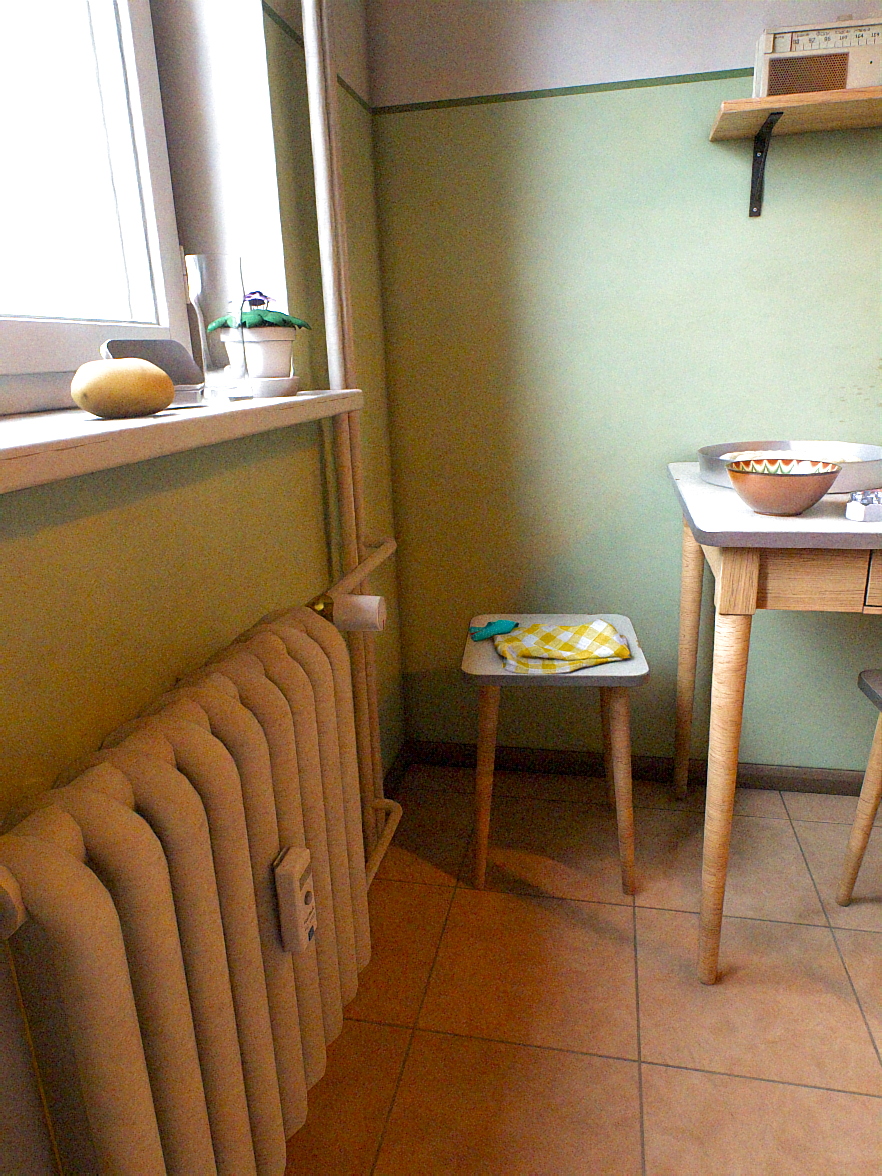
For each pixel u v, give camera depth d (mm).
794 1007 1198
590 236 1542
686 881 1489
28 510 667
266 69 1095
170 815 599
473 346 1648
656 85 1446
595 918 1401
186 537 917
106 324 987
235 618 1043
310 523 1296
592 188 1517
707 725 1784
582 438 1657
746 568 1035
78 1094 630
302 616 939
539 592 1775
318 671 881
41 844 507
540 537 1737
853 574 1023
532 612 1792
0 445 513
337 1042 1167
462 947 1344
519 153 1525
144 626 838
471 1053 1140
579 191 1523
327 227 1196
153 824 605
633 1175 963
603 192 1515
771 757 1774
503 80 1495
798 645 1689
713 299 1529
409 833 1671
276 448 1157
